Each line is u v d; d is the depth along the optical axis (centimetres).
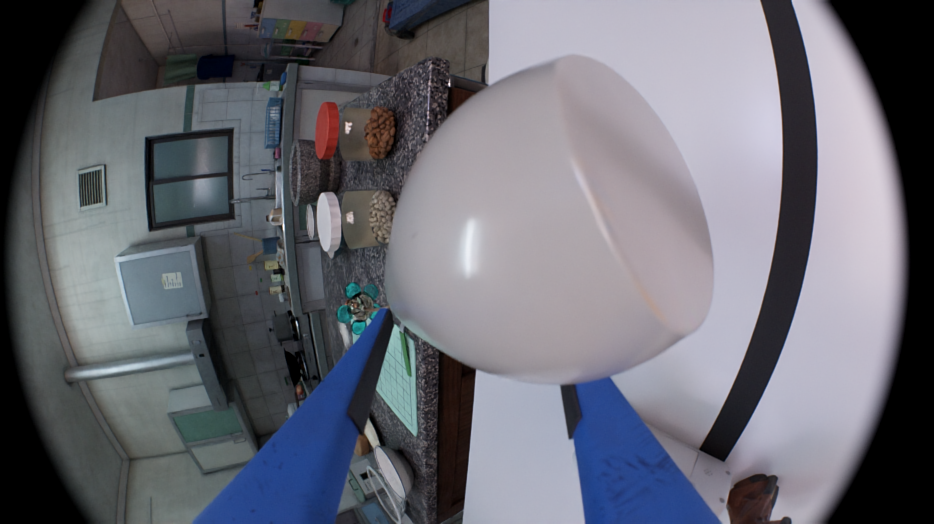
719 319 15.7
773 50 8.8
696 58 13.7
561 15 21.2
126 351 141.2
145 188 139.2
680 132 16.3
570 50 21.6
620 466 5.2
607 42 18.7
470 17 131.9
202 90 147.4
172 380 171.6
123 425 134.6
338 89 165.7
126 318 140.6
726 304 15.2
